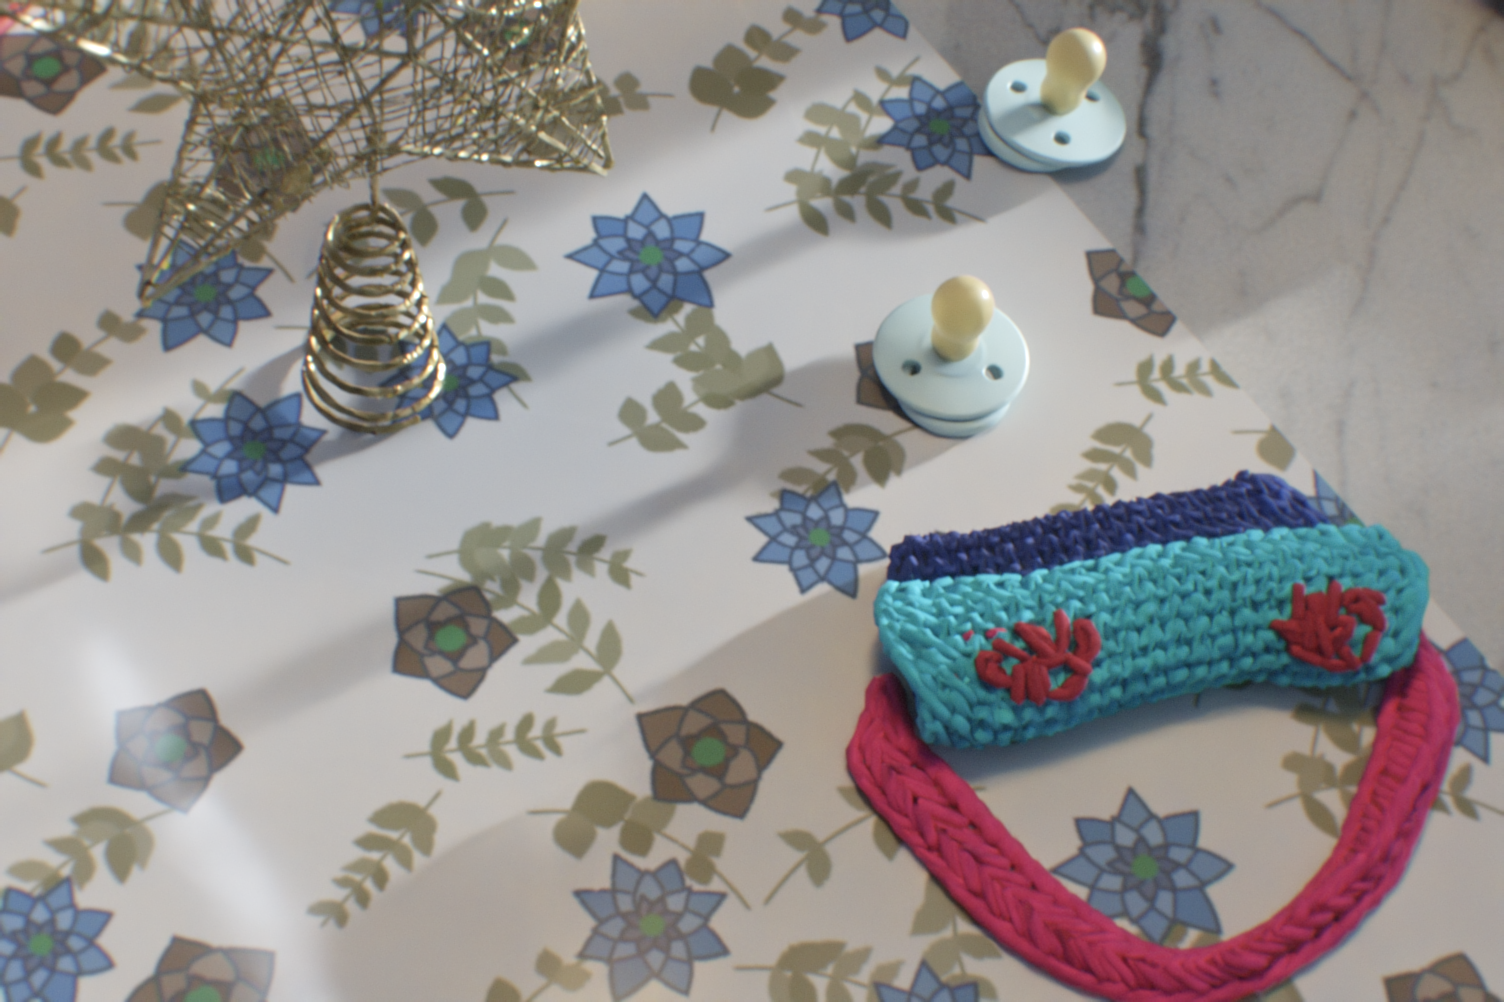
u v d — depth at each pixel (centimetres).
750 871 77.8
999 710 78.5
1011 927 76.8
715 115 92.0
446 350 86.4
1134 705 80.1
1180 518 83.2
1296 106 94.3
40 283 86.6
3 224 87.7
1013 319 88.4
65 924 75.6
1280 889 78.6
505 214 89.3
